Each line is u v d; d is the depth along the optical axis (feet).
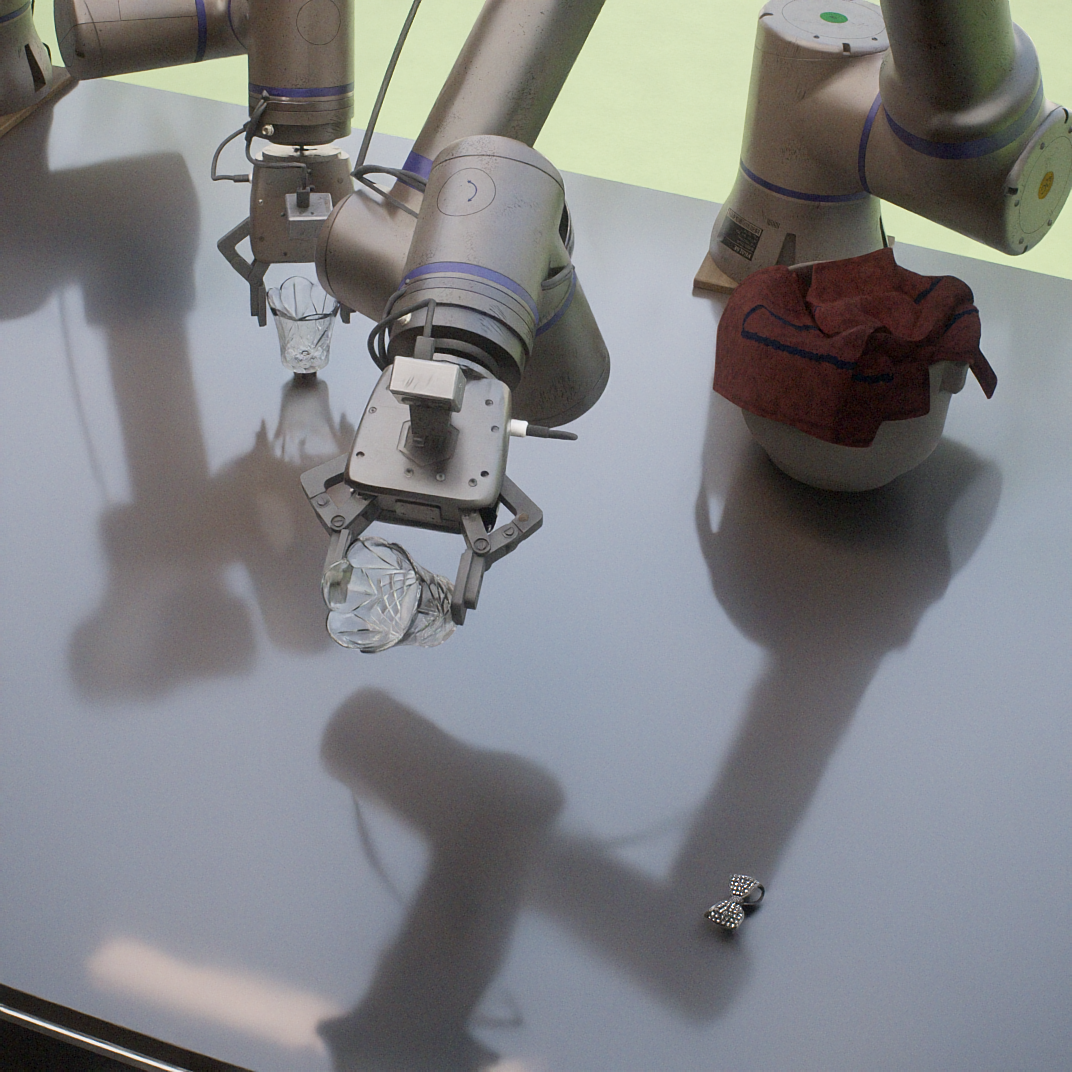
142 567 5.312
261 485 5.669
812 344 5.480
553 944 4.320
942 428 5.827
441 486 4.025
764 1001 4.224
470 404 4.132
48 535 5.393
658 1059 4.071
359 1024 4.087
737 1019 4.177
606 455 5.932
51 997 4.065
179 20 5.799
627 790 4.748
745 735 4.944
